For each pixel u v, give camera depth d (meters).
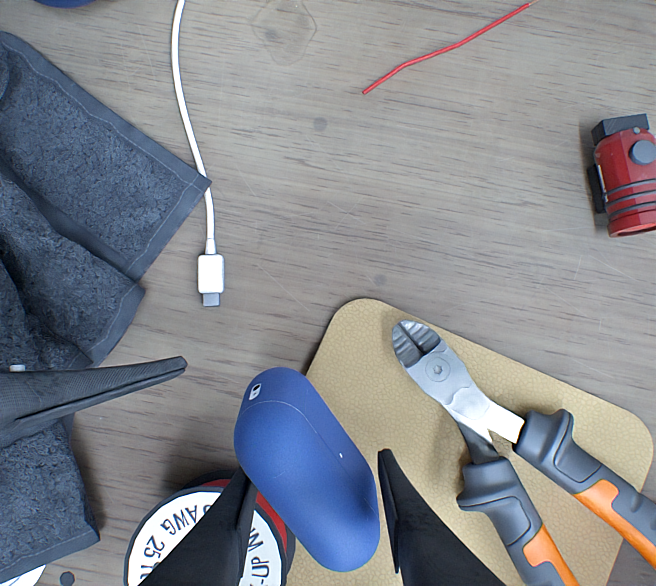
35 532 0.257
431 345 0.270
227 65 0.301
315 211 0.289
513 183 0.289
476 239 0.286
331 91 0.298
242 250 0.287
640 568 0.262
